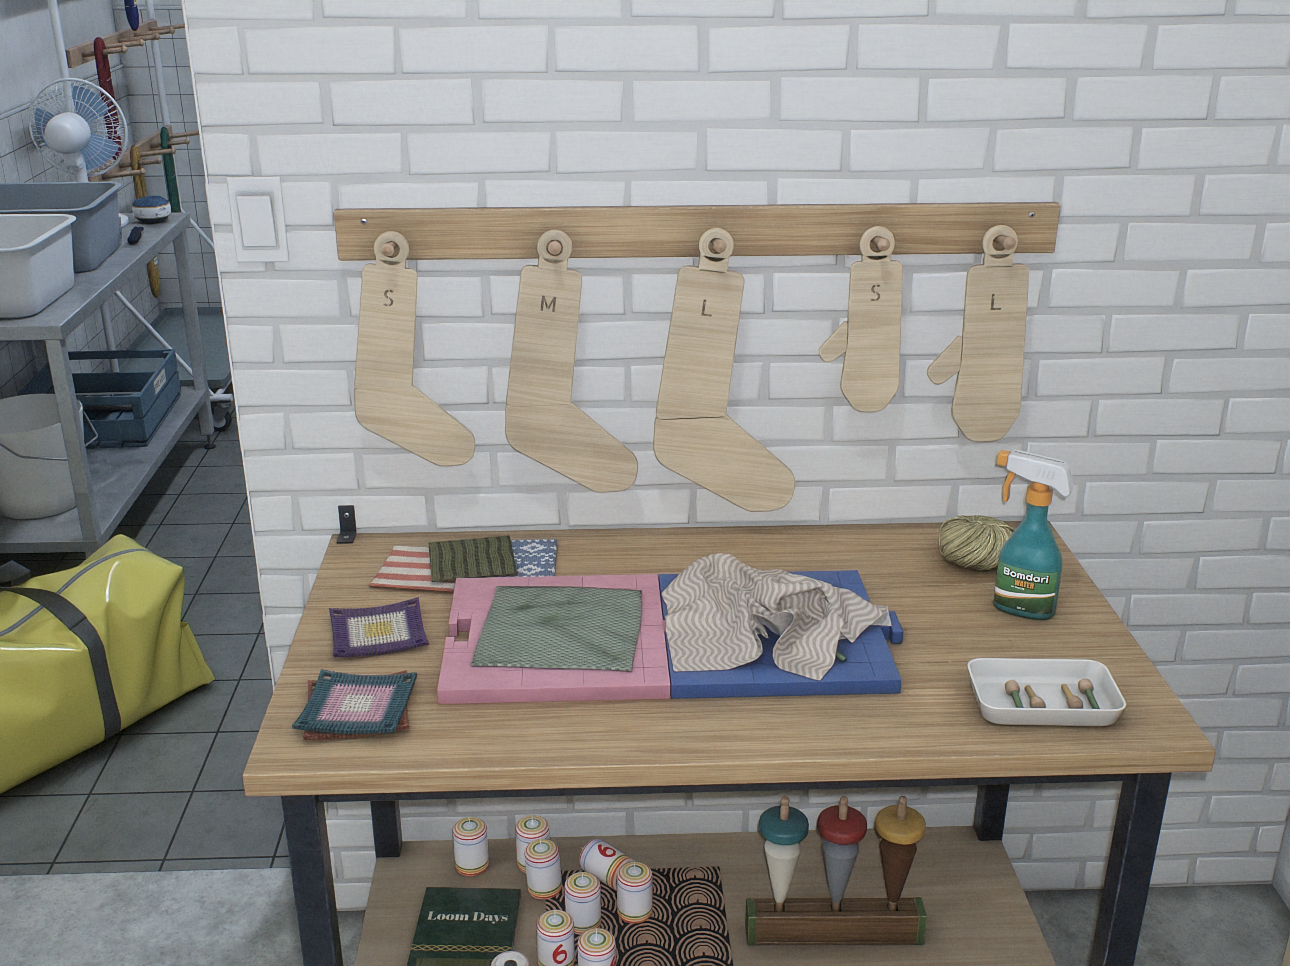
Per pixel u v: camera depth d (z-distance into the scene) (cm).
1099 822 232.1
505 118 179.1
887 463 202.6
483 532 202.9
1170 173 186.2
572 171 182.4
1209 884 239.3
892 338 188.1
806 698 162.1
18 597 274.8
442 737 154.8
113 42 422.0
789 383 196.3
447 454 192.4
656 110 179.6
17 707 256.7
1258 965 221.8
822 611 173.9
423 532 202.9
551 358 187.3
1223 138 184.3
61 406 304.9
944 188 185.4
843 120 181.2
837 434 199.9
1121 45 178.6
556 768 149.7
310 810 154.3
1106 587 212.9
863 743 153.7
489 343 192.0
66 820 255.6
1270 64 180.4
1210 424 201.8
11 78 397.0
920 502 205.4
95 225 335.1
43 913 232.9
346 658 170.3
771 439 200.1
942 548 192.8
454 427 190.8
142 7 483.8
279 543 203.5
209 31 173.0
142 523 372.3
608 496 202.6
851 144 182.5
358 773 148.9
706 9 174.5
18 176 399.3
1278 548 211.1
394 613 179.4
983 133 182.7
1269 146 185.1
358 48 174.6
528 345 186.4
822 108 180.3
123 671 274.9
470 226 182.9
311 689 162.1
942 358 189.7
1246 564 212.1
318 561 205.0
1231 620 216.3
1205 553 211.3
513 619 174.6
